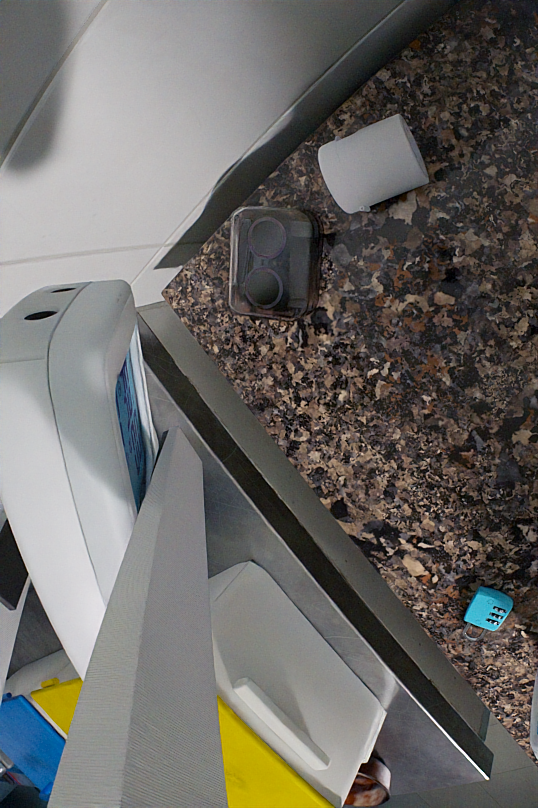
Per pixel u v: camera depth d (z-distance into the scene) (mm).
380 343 363
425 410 363
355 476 403
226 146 332
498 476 354
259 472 487
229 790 389
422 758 472
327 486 416
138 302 487
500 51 268
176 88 239
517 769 1512
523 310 315
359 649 456
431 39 282
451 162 305
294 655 428
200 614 79
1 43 144
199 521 96
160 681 58
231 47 234
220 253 393
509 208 299
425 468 376
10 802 5178
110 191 288
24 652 782
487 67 275
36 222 262
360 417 386
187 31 203
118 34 179
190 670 67
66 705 465
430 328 345
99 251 348
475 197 306
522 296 312
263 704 357
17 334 77
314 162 342
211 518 480
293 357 394
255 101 300
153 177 307
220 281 401
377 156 280
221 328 413
